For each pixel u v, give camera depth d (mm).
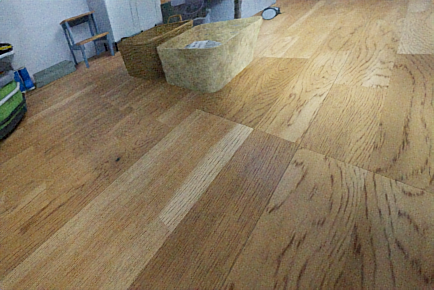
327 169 257
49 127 677
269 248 206
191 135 403
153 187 320
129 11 1550
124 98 691
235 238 223
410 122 278
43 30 1543
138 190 324
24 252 291
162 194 303
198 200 276
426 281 157
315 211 221
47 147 555
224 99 482
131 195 320
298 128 332
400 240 181
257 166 294
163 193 304
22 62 1504
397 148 253
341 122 315
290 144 309
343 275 173
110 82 916
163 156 375
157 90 660
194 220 254
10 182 462
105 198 331
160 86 683
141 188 326
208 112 455
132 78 863
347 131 297
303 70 483
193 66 525
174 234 247
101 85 919
